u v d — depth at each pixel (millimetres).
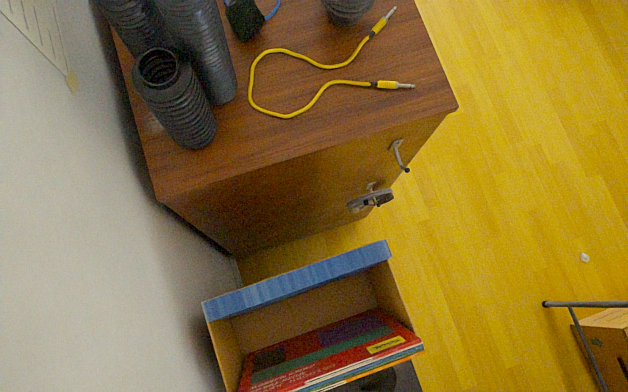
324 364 754
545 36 2050
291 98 784
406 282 1813
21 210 386
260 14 768
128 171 746
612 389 1662
